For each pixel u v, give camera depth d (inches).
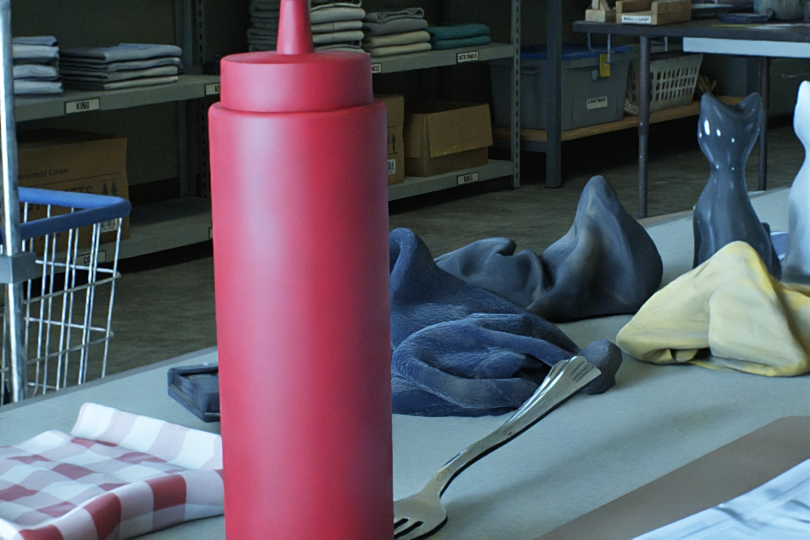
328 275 22.63
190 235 223.21
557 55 273.92
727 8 204.34
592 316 40.48
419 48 259.84
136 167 241.04
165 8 241.99
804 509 26.56
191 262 224.37
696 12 201.06
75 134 217.27
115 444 30.05
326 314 22.71
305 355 22.76
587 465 30.03
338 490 23.18
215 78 227.09
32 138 214.08
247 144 22.40
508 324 34.53
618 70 292.50
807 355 35.24
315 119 22.23
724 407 33.31
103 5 233.36
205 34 248.40
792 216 43.97
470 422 32.51
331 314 22.73
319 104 22.38
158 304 201.68
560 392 30.21
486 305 36.16
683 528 25.81
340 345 22.85
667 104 310.92
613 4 328.92
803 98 42.82
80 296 205.97
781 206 54.23
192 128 245.86
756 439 30.15
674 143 325.41
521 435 31.71
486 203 264.76
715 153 41.74
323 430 22.97
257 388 22.97
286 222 22.44
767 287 35.68
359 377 23.08
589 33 202.99
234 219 22.73
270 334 22.76
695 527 25.85
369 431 23.32
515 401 32.79
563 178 287.03
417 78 285.12
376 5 276.37
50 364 176.37
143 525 26.80
